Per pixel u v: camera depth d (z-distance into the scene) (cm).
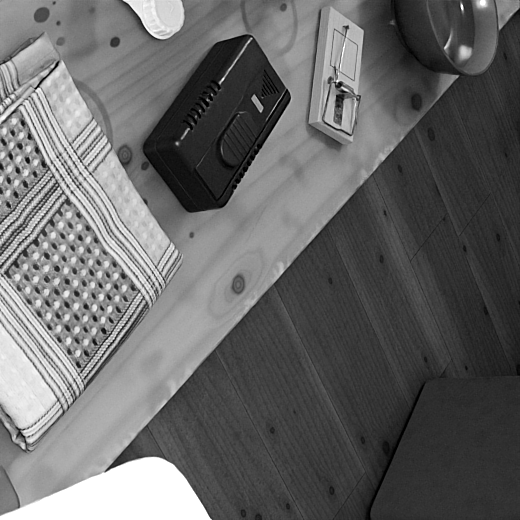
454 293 247.2
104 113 73.5
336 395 212.3
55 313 66.2
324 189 90.5
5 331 62.9
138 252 71.9
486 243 259.7
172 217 77.3
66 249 67.6
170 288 76.6
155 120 76.9
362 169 94.7
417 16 95.9
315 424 206.8
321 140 90.8
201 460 183.8
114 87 74.3
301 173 88.4
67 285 67.0
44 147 67.2
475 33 104.7
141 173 75.5
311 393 206.7
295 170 87.9
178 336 76.7
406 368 230.6
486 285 258.0
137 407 73.3
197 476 182.8
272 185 85.6
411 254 235.7
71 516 8.4
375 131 96.6
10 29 68.2
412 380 231.9
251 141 78.5
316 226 89.2
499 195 266.4
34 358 64.1
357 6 96.3
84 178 69.3
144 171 75.7
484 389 222.2
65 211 68.2
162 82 77.7
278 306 201.9
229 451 189.0
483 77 266.0
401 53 100.9
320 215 89.8
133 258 71.5
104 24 74.1
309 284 209.1
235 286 81.5
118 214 71.0
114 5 74.9
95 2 73.7
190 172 74.8
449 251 247.1
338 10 94.2
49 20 70.6
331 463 209.4
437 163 246.7
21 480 65.9
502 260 264.7
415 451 219.6
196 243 78.9
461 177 253.9
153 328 75.1
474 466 208.8
